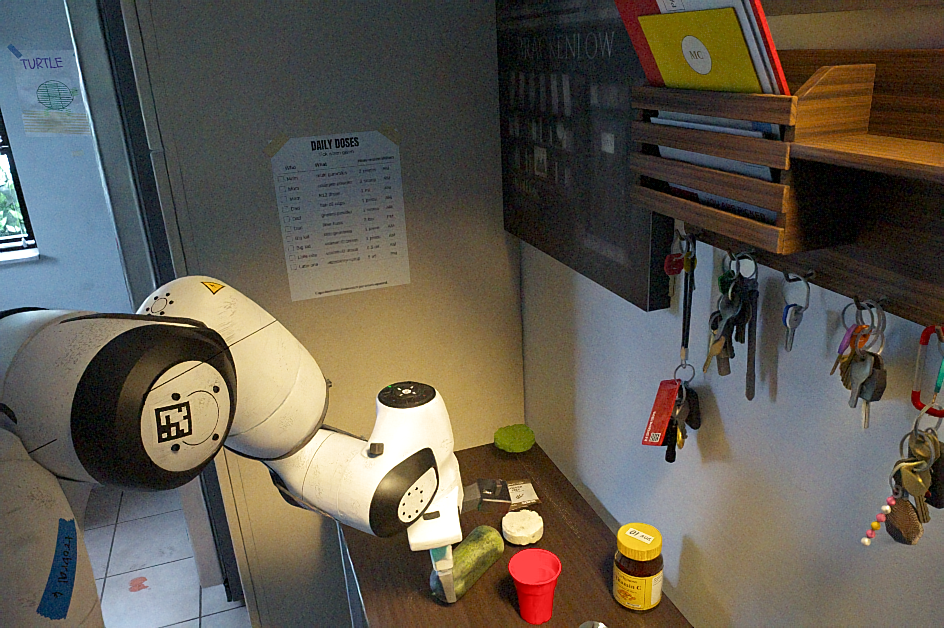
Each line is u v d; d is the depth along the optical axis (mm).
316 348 1278
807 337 677
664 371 934
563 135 1024
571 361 1213
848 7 553
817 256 632
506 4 1138
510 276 1363
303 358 602
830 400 662
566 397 1258
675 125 678
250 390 547
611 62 866
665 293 885
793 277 682
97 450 394
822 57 589
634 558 916
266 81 1107
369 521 752
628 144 861
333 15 1108
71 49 2286
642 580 920
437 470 810
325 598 1462
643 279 880
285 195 1172
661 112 707
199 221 1141
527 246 1317
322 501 784
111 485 415
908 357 572
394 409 797
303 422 603
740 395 790
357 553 1089
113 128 1604
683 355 835
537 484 1237
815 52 595
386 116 1187
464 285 1336
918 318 543
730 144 599
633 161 749
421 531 838
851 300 619
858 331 571
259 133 1128
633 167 751
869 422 621
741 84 578
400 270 1282
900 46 532
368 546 1104
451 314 1347
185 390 415
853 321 621
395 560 1070
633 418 1036
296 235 1199
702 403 863
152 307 522
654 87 691
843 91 538
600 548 1072
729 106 592
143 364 402
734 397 801
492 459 1320
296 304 1240
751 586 826
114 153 1622
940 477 528
